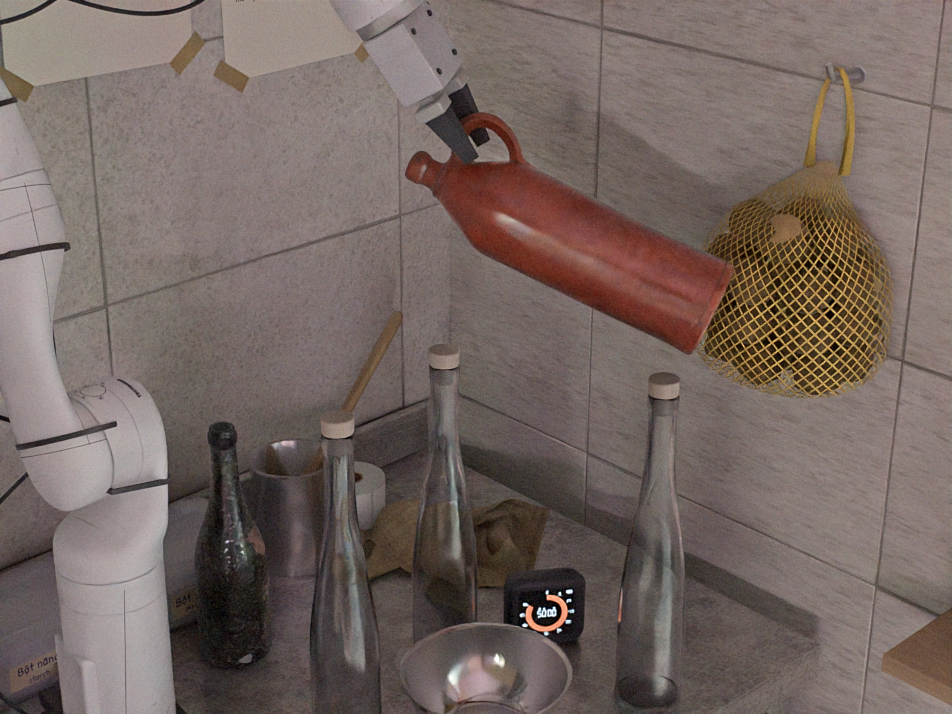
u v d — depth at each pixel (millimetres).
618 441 1987
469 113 1543
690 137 1778
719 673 1714
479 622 1795
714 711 1657
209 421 1924
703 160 1774
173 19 1726
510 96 1955
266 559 1873
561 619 1746
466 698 1663
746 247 1631
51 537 1820
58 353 1756
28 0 1609
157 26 1716
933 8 1529
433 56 1489
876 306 1667
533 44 1905
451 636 1663
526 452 2113
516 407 2102
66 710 1545
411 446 2130
